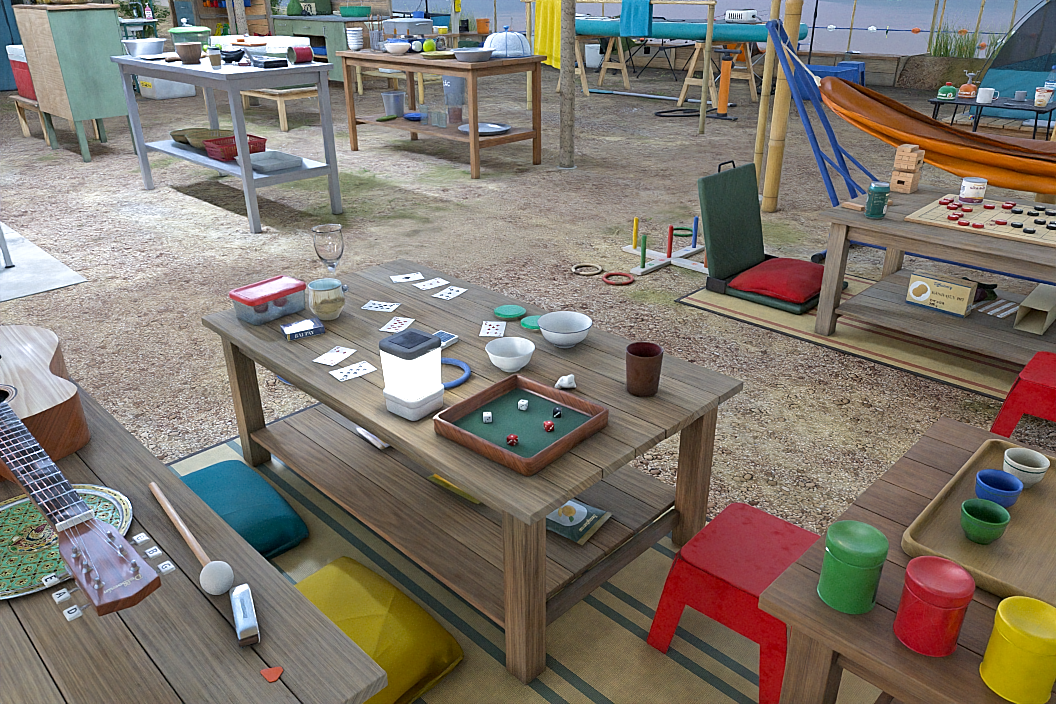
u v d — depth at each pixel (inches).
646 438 60.26
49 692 37.94
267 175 170.69
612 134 272.13
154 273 149.12
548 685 61.08
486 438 60.01
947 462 51.64
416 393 62.14
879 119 142.19
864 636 38.23
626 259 152.68
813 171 217.65
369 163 234.98
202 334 123.10
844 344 116.10
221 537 48.33
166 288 141.75
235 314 83.75
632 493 75.87
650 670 62.26
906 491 48.83
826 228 169.27
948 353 112.90
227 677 38.60
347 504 74.91
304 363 72.84
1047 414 85.87
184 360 114.76
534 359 72.93
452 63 205.11
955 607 35.65
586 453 58.50
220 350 117.69
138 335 123.09
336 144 262.61
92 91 236.77
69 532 42.62
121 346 119.47
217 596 43.70
